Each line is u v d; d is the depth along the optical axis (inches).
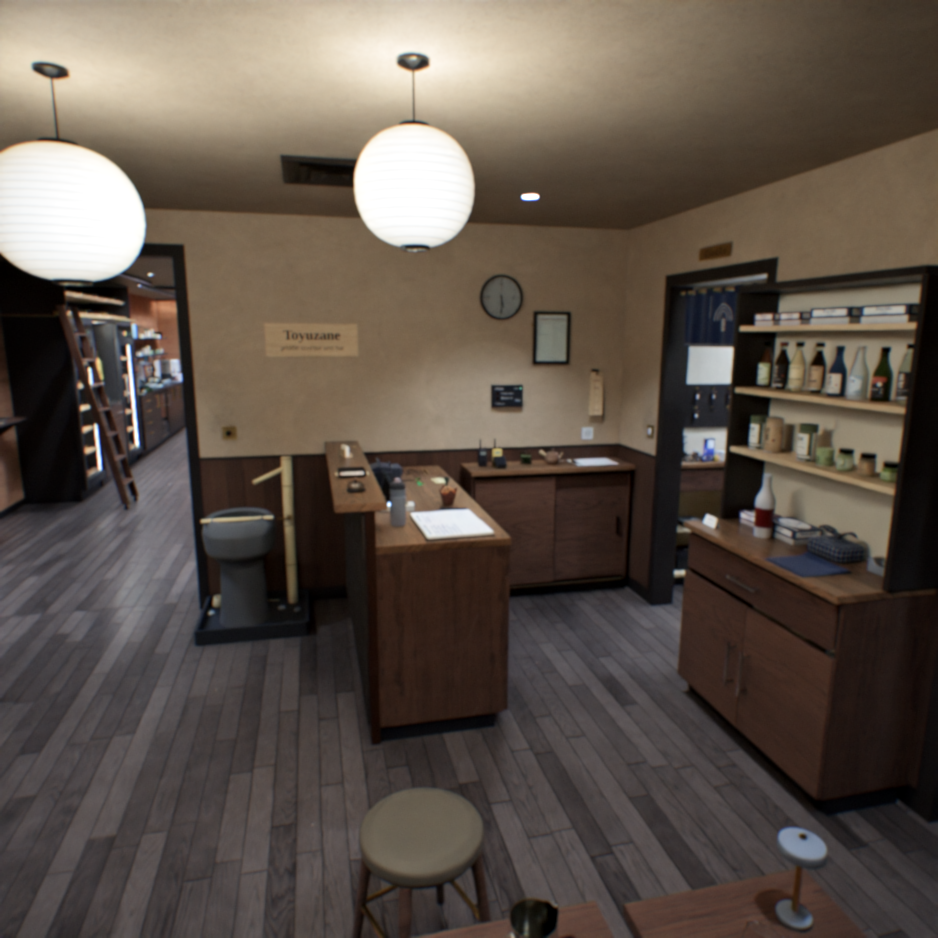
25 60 70.46
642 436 177.82
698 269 149.36
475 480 171.29
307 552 176.61
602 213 156.11
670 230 160.07
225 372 163.53
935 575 94.22
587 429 188.06
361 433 174.00
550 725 122.06
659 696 132.10
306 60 70.18
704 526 124.76
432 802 75.96
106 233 71.96
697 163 110.87
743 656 111.13
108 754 112.93
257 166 114.29
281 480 171.53
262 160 110.36
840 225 109.36
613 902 83.86
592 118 88.35
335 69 72.52
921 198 94.84
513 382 180.88
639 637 158.34
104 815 98.59
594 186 128.20
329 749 114.65
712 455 185.11
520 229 173.57
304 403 169.25
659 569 175.09
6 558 211.50
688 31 63.08
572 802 101.87
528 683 136.85
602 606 176.21
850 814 99.56
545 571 180.71
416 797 76.79
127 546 224.17
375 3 58.08
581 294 180.65
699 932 60.52
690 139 97.47
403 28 62.78
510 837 94.69
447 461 180.77
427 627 114.08
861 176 104.85
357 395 171.93
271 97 81.14
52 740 116.75
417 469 172.79
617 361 186.69
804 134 94.76
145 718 123.63
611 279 181.80
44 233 68.92
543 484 175.79
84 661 145.07
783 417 123.70
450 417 178.67
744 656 111.16
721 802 102.02
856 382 100.58
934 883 86.97
